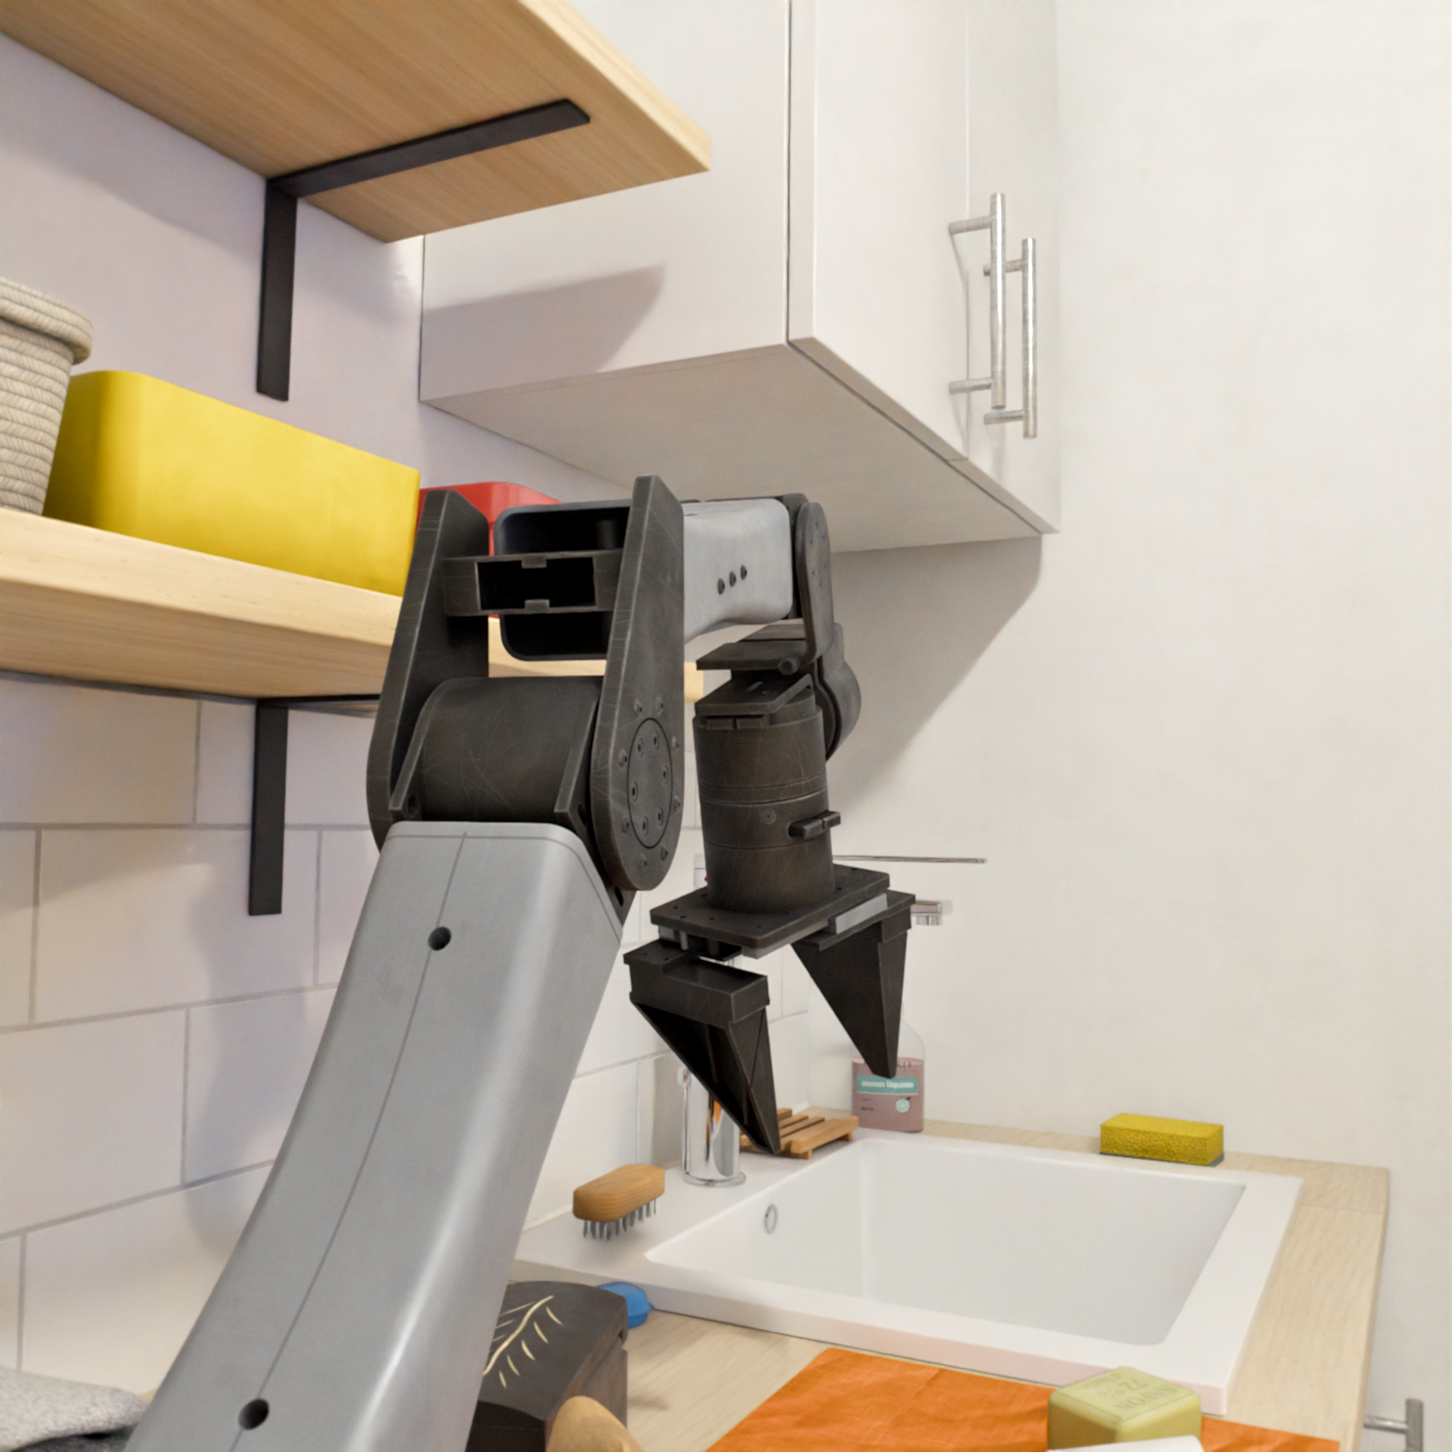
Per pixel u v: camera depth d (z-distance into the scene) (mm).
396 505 659
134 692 752
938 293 1066
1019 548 1475
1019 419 1154
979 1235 1250
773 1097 650
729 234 878
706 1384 767
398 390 966
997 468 1201
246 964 819
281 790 840
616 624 406
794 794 648
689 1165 1142
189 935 781
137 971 749
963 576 1501
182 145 799
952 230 1092
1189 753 1383
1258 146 1391
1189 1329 813
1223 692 1372
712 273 882
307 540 608
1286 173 1377
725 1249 1050
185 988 778
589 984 387
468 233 973
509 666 647
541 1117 356
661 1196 1094
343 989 368
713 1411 731
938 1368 790
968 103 1150
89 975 722
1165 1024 1375
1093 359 1453
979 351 1161
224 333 826
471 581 438
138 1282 744
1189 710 1386
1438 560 1292
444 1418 306
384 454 952
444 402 986
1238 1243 983
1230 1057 1346
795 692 664
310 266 891
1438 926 1272
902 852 1511
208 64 723
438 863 381
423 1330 302
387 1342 298
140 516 529
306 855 864
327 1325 304
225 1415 290
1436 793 1280
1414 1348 1255
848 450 1099
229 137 802
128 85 744
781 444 1085
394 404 962
